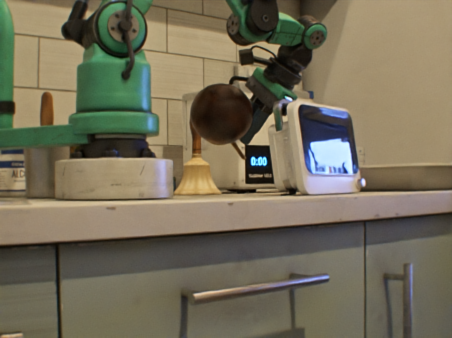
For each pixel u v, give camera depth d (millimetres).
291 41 906
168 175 763
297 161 852
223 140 917
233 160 1170
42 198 905
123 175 718
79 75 764
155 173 740
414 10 1397
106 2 772
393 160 1443
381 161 1470
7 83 817
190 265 681
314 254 803
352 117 1537
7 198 945
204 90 918
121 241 629
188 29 1433
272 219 731
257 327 738
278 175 876
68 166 730
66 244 591
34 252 570
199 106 909
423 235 961
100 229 592
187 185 1091
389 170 1053
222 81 1490
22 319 559
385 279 896
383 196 866
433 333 975
